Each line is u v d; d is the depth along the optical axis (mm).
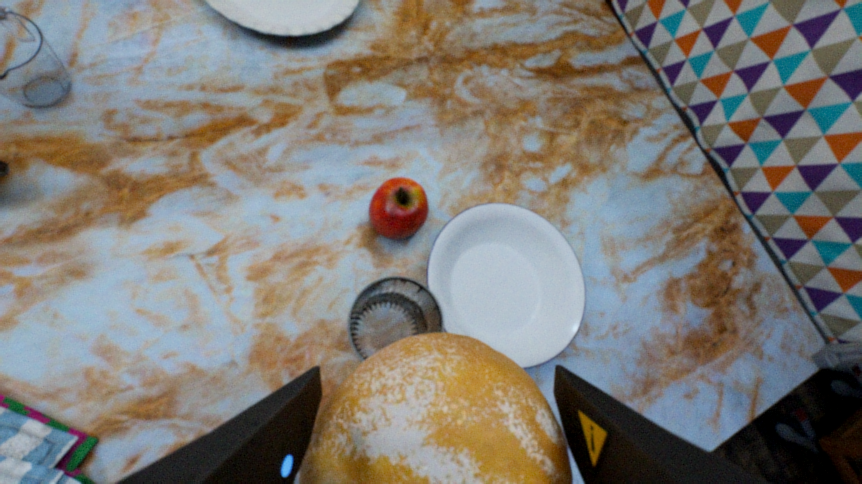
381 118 498
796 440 1301
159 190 406
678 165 595
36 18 436
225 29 488
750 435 1363
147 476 69
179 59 460
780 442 1383
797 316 552
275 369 377
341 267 424
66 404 331
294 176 445
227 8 475
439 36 568
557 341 412
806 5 467
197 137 434
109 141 410
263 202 427
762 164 561
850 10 441
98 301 361
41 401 328
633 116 608
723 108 586
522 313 452
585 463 98
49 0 446
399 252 445
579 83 604
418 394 99
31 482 284
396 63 533
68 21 443
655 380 467
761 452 1352
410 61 540
